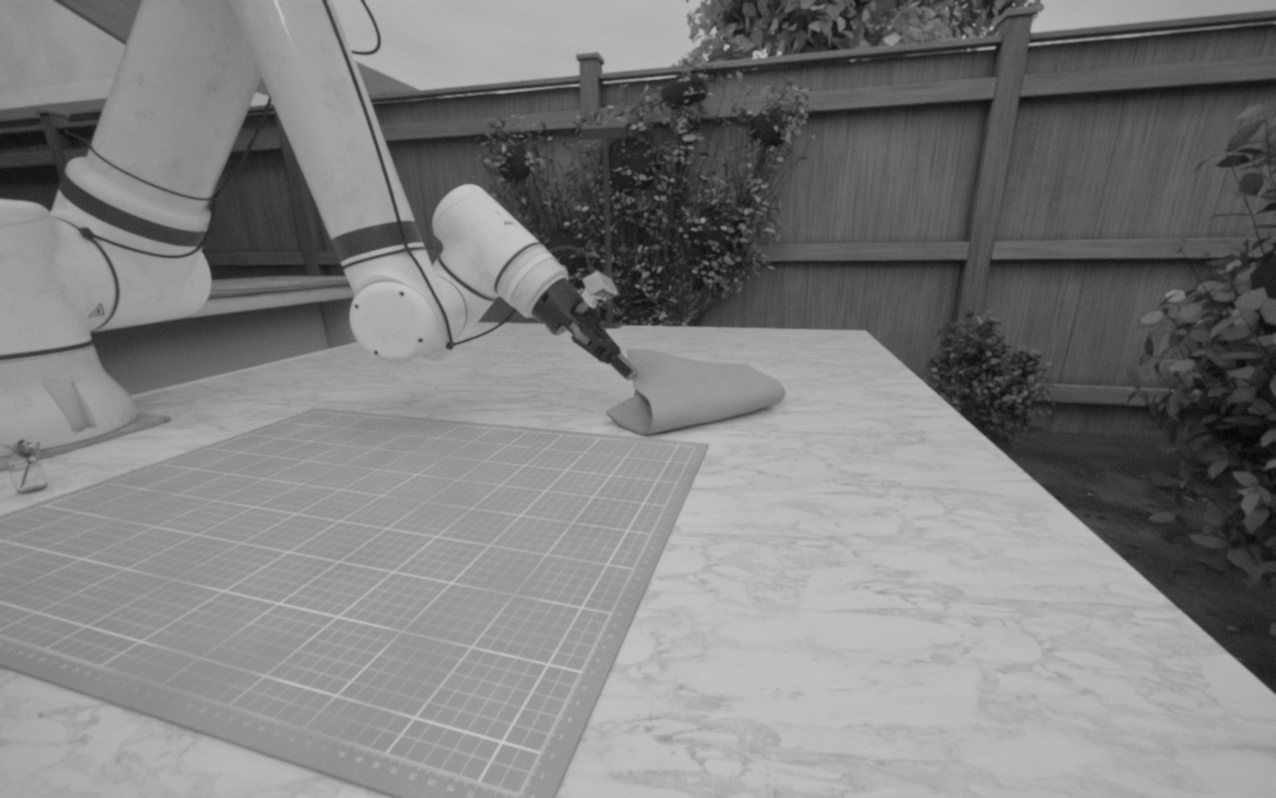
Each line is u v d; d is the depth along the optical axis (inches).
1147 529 72.56
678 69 91.42
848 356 43.43
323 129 21.92
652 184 100.22
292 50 21.07
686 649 12.10
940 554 15.65
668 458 22.74
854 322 98.91
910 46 82.90
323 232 119.89
